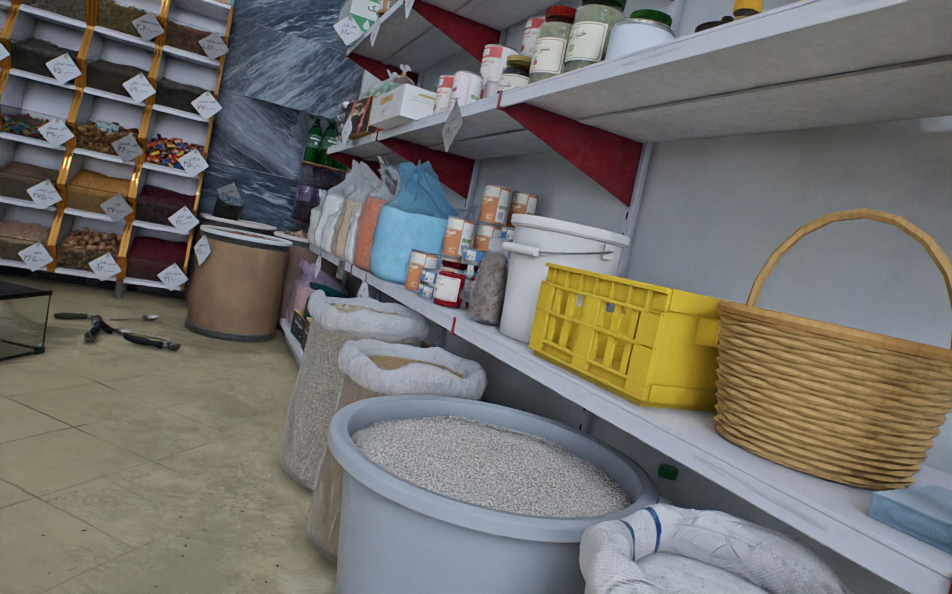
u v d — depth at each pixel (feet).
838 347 1.828
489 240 5.400
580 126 4.219
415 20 7.344
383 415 3.094
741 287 3.558
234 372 7.206
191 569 3.303
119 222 9.680
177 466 4.487
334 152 8.930
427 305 4.537
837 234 3.065
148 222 9.871
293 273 10.133
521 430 3.394
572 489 2.638
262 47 11.085
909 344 1.764
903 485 1.944
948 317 2.550
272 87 11.265
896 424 1.839
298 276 10.139
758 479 1.837
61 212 9.306
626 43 2.961
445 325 4.175
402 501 2.083
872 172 2.946
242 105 11.091
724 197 3.778
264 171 11.430
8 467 3.924
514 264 3.671
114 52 10.076
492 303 3.972
